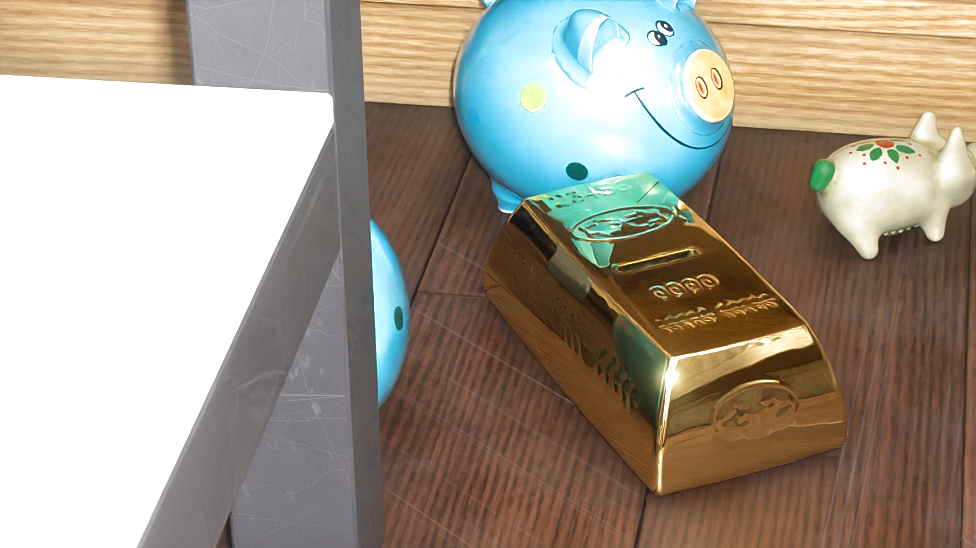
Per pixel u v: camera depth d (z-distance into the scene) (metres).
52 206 0.744
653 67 1.137
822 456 1.038
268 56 0.806
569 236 1.079
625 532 0.993
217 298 0.696
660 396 0.994
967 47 1.255
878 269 1.171
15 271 0.711
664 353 0.997
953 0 1.230
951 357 1.103
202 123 0.790
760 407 1.008
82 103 0.804
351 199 0.850
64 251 0.720
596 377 1.037
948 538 0.987
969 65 1.260
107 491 0.616
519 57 1.148
